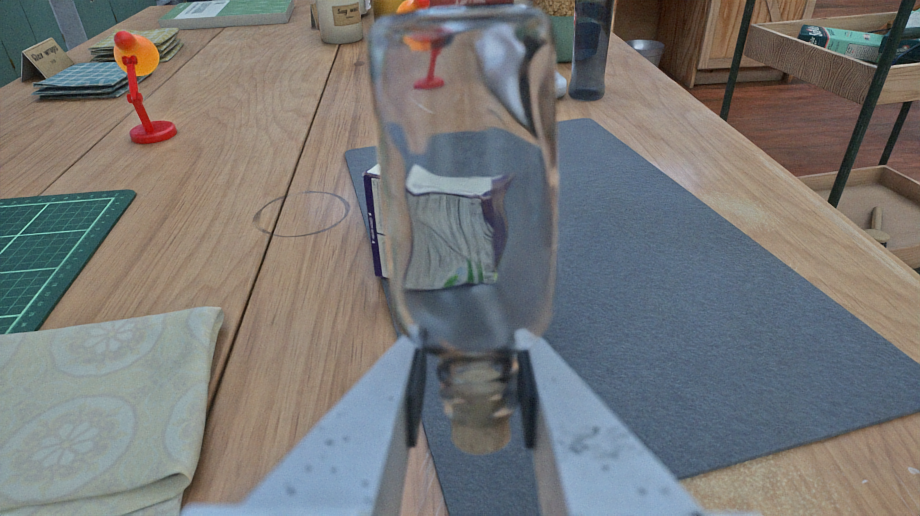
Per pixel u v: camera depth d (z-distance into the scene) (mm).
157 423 268
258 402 289
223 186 490
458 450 258
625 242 395
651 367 297
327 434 103
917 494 238
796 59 1304
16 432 267
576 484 89
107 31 996
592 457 96
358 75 743
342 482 90
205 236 423
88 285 376
